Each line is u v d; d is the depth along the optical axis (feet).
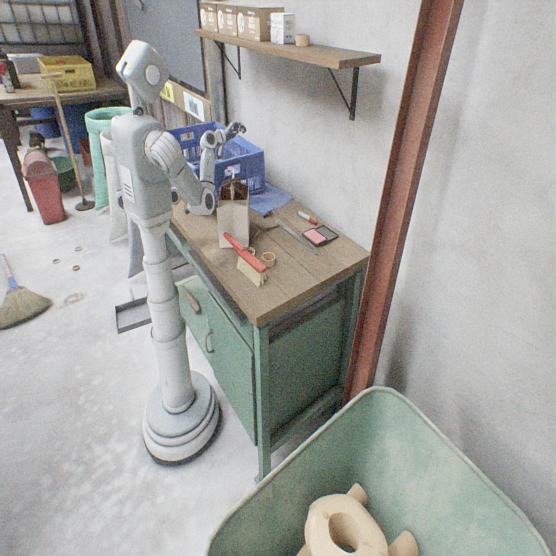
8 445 6.102
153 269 4.796
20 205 12.610
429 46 3.411
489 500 3.462
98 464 5.824
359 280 5.239
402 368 5.361
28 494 5.526
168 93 10.091
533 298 3.633
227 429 6.251
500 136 3.527
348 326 5.551
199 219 5.749
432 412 5.083
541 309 3.599
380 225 4.070
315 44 4.990
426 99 3.499
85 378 7.083
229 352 5.240
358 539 3.402
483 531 3.431
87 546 5.009
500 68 3.402
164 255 4.865
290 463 3.674
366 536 3.299
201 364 7.331
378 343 4.344
